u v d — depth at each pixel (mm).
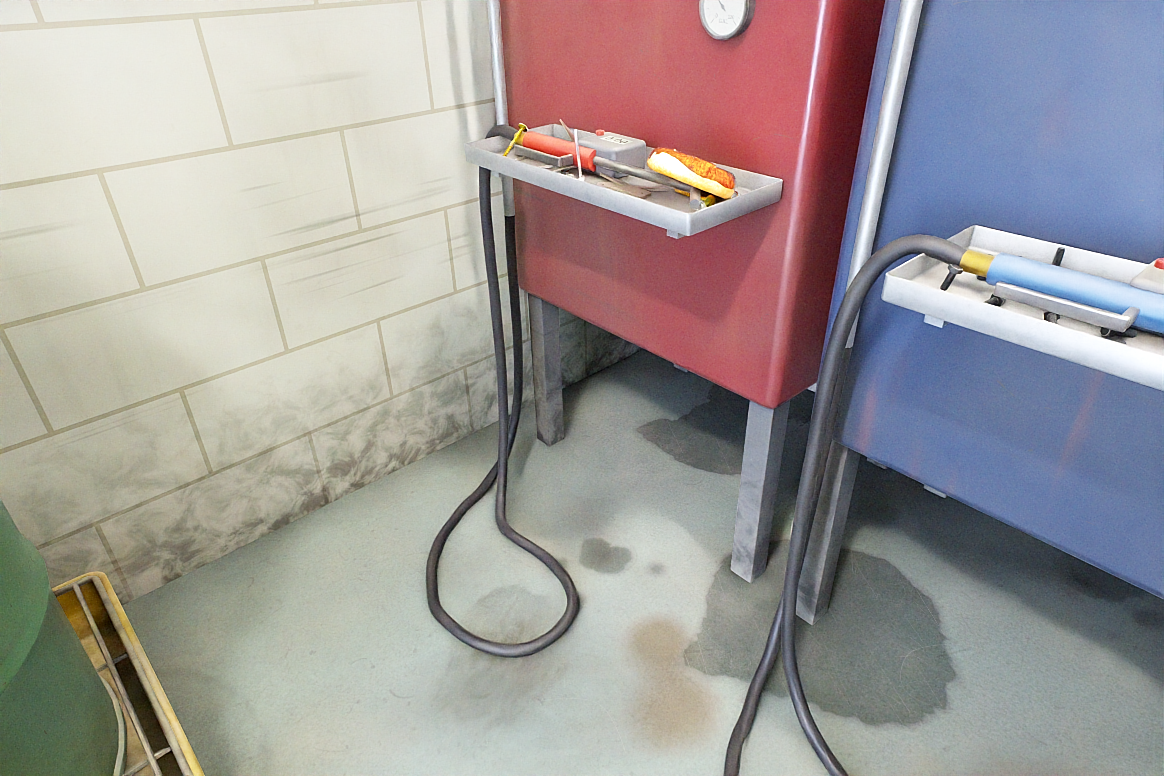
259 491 1575
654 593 1461
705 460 1815
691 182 988
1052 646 1348
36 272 1170
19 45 1060
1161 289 678
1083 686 1280
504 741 1208
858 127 1068
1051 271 728
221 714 1263
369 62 1389
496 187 1688
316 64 1328
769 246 1113
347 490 1729
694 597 1451
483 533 1614
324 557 1564
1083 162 784
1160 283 681
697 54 1084
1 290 1150
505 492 1649
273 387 1505
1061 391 882
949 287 799
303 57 1309
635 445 1872
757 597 1449
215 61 1223
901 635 1370
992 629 1379
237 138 1287
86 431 1304
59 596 1331
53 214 1156
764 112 1037
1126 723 1224
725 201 974
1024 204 838
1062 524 941
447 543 1590
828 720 1229
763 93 1027
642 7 1127
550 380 1781
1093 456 884
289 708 1268
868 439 1109
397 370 1695
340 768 1177
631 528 1618
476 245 1712
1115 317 666
